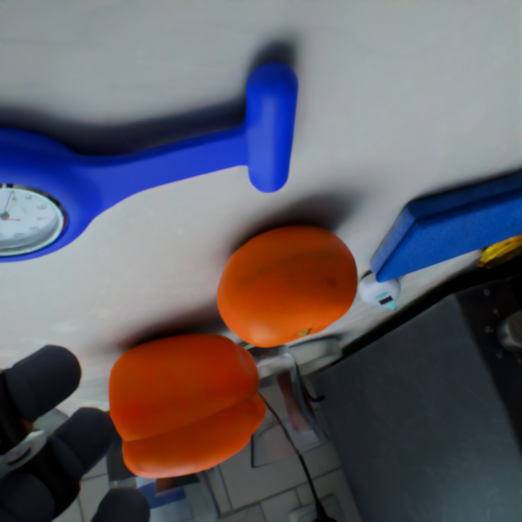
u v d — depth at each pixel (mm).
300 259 128
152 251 130
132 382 190
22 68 58
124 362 199
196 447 182
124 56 64
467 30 82
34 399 62
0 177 66
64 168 73
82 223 89
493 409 292
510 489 281
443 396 344
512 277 371
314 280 128
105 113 74
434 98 103
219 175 106
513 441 275
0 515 53
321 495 571
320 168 119
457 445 333
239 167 106
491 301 329
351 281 138
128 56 65
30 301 132
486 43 88
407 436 401
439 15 76
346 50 79
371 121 105
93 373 244
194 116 84
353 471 519
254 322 133
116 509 72
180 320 203
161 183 89
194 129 87
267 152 88
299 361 372
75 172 75
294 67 80
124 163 79
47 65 60
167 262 141
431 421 363
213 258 151
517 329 301
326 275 130
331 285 131
